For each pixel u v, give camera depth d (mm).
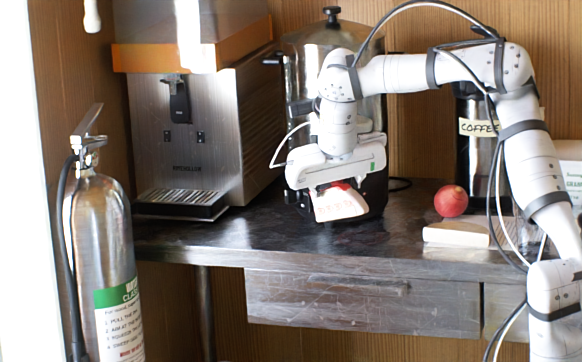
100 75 3020
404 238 2840
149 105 3053
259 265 2829
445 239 2789
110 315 2731
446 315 2736
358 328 2805
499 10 3094
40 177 795
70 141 2899
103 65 3032
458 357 3381
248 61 3041
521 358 3328
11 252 742
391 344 3426
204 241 2891
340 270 2775
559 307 2262
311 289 2774
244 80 3020
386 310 2774
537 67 3105
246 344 3557
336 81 2521
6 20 726
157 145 3076
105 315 2726
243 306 3526
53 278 815
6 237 736
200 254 2865
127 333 2765
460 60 2418
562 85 3099
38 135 790
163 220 3042
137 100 3059
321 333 3479
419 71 2487
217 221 3015
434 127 3225
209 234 2933
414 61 2497
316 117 2748
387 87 2520
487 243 2752
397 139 3263
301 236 2888
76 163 2707
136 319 2787
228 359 3587
